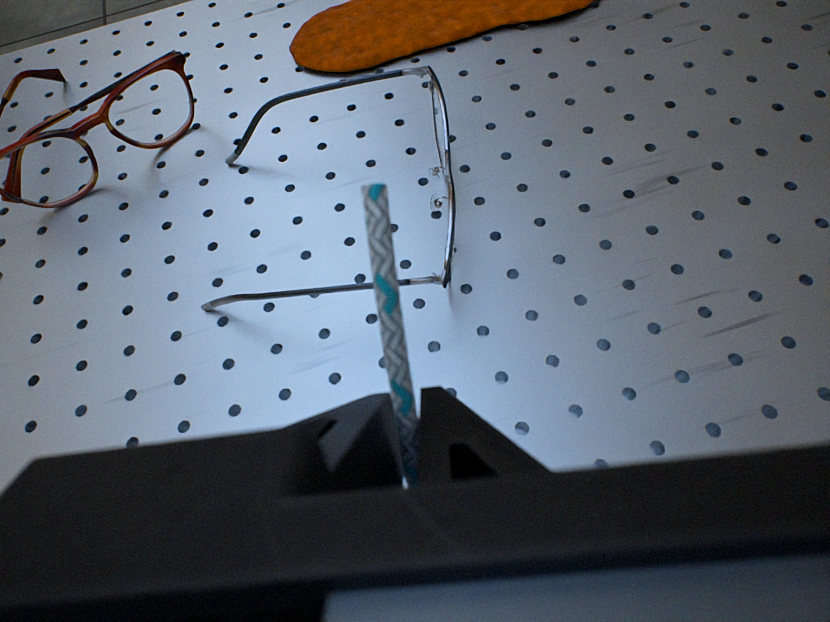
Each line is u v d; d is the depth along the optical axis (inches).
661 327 9.02
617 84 11.68
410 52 12.77
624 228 9.99
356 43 12.94
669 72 11.66
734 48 11.75
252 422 9.09
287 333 9.81
